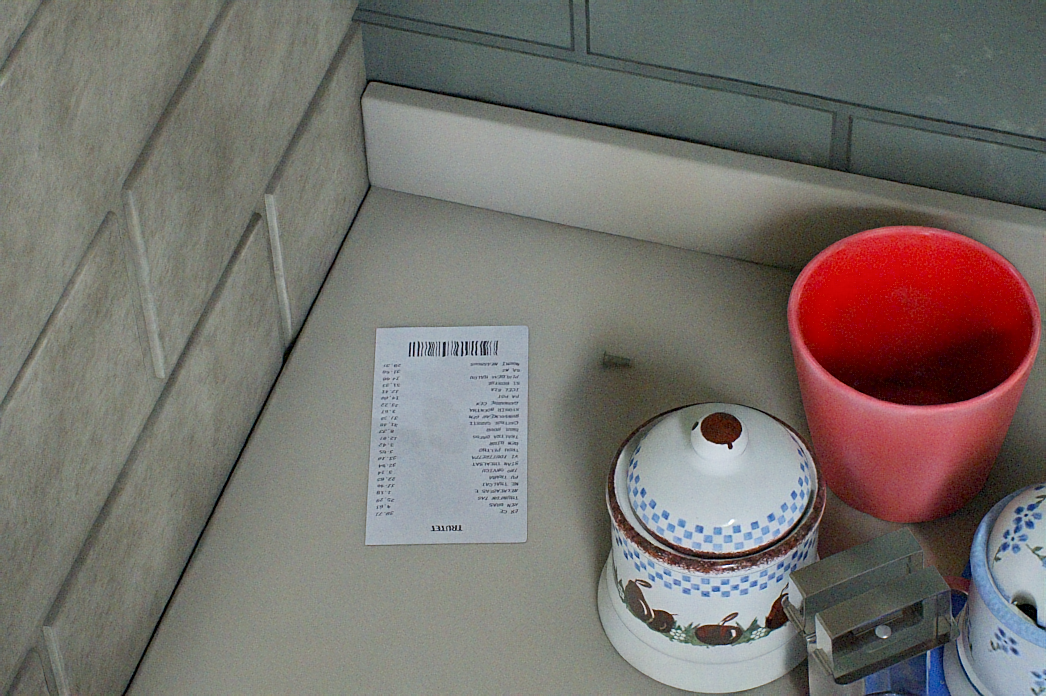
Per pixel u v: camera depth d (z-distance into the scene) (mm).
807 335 1357
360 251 1497
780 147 1445
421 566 1369
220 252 1337
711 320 1460
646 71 1434
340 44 1456
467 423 1422
